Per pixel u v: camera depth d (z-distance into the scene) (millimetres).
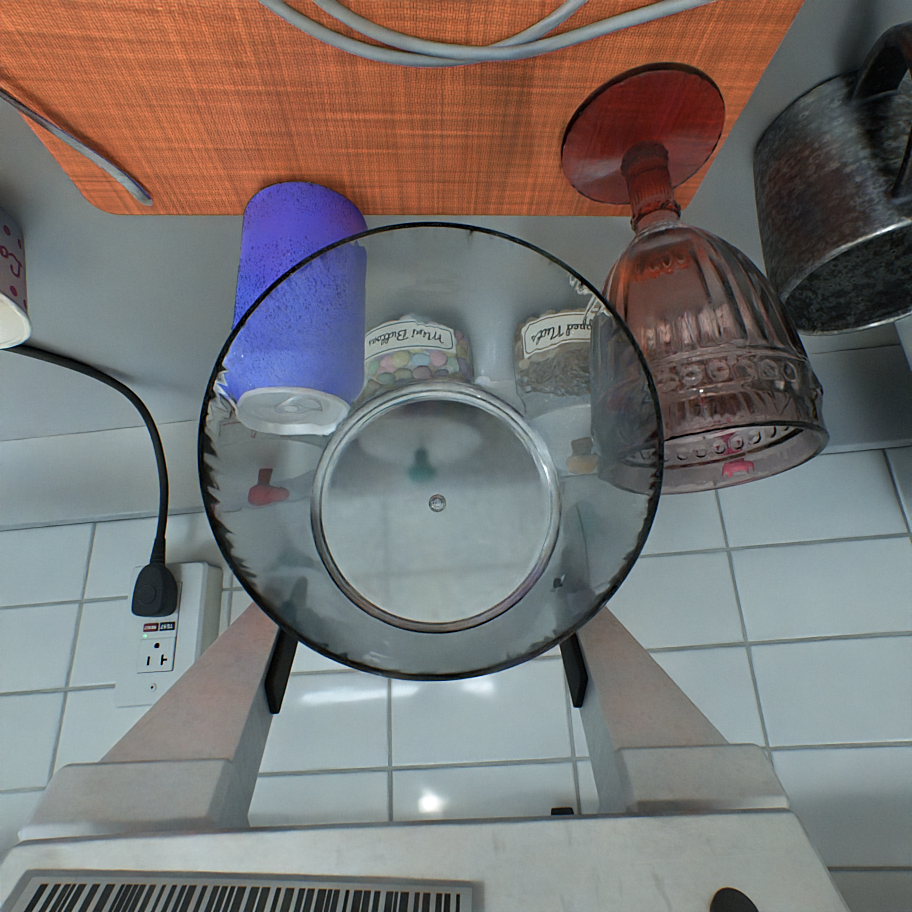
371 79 245
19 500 561
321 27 221
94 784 93
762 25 235
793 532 503
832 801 437
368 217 325
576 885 75
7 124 258
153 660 493
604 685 119
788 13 231
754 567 497
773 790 98
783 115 274
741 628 483
